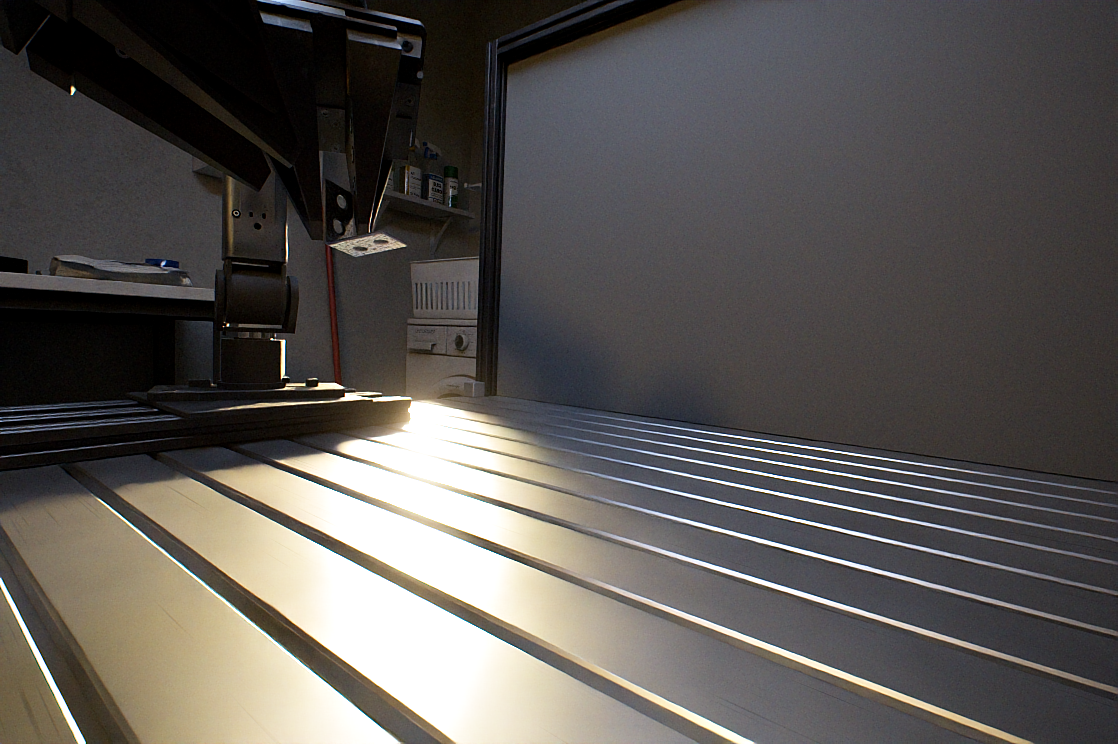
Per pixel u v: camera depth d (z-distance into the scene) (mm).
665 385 813
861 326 652
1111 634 239
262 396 596
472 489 413
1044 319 551
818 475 503
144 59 185
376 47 265
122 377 1634
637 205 836
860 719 176
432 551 295
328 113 302
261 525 323
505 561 286
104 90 222
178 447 500
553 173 936
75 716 179
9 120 1409
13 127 1416
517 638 220
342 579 258
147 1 187
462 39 2598
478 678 189
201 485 396
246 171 255
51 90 1469
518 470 476
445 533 336
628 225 847
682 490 434
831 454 602
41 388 1492
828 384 676
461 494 412
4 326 1427
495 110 978
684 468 509
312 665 207
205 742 155
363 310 2270
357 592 246
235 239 564
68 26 213
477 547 303
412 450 543
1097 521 397
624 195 850
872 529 360
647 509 382
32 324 1470
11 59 1405
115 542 290
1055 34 542
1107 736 173
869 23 641
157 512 337
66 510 334
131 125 1612
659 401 820
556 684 187
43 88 1456
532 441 607
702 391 778
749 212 731
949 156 596
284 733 160
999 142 570
